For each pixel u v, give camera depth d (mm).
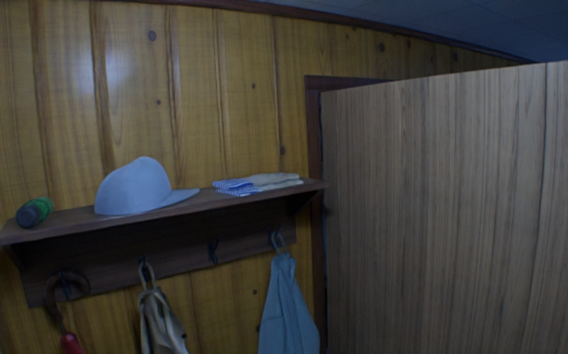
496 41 1673
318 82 1236
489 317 756
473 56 1801
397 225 1000
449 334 867
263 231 1185
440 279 879
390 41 1429
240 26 1063
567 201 582
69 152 849
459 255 819
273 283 1142
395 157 972
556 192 599
